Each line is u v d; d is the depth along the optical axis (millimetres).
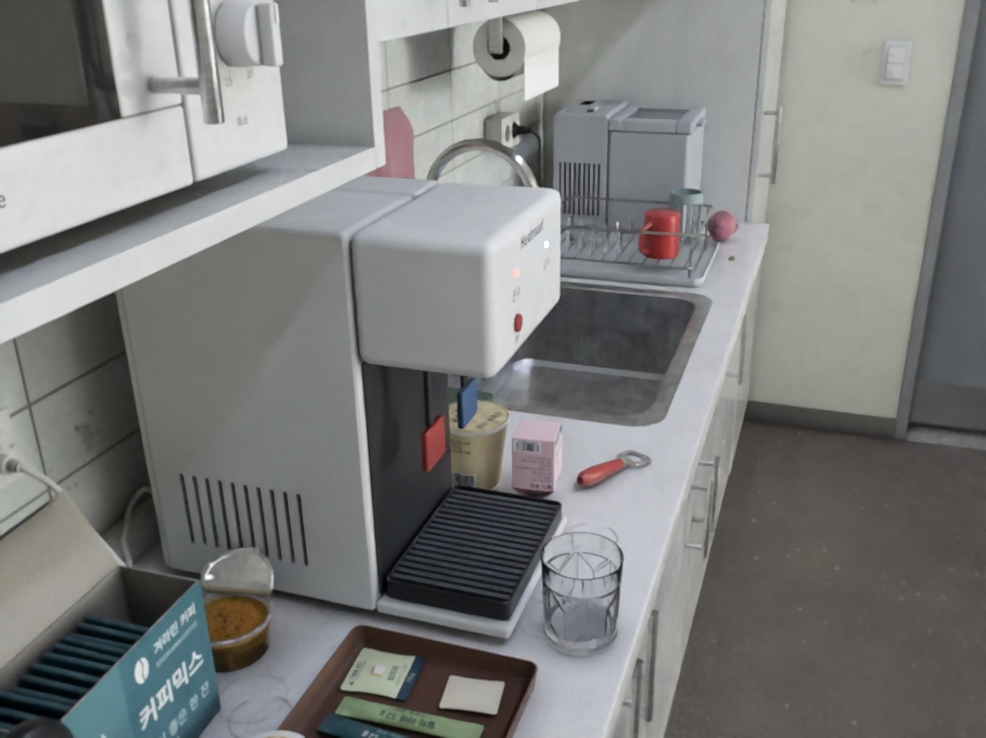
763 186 2764
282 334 934
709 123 2465
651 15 2411
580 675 958
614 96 2517
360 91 764
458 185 1038
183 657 853
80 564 855
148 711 810
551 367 2124
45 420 1016
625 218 2354
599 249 2294
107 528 1128
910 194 2923
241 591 1014
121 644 807
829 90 2886
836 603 2428
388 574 1034
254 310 934
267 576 1014
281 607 1065
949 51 2745
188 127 586
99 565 871
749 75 2390
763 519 2788
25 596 800
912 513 2804
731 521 2781
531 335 2125
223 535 1065
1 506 973
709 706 2106
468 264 840
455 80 1982
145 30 537
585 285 2058
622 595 1075
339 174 727
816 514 2808
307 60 769
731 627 2349
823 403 3264
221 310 947
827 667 2214
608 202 2354
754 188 2491
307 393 951
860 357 3163
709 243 2288
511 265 883
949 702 2106
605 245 2136
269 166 713
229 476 1028
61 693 761
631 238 2345
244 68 630
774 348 3246
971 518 2775
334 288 894
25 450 995
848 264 3062
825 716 2074
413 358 895
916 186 2909
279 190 650
